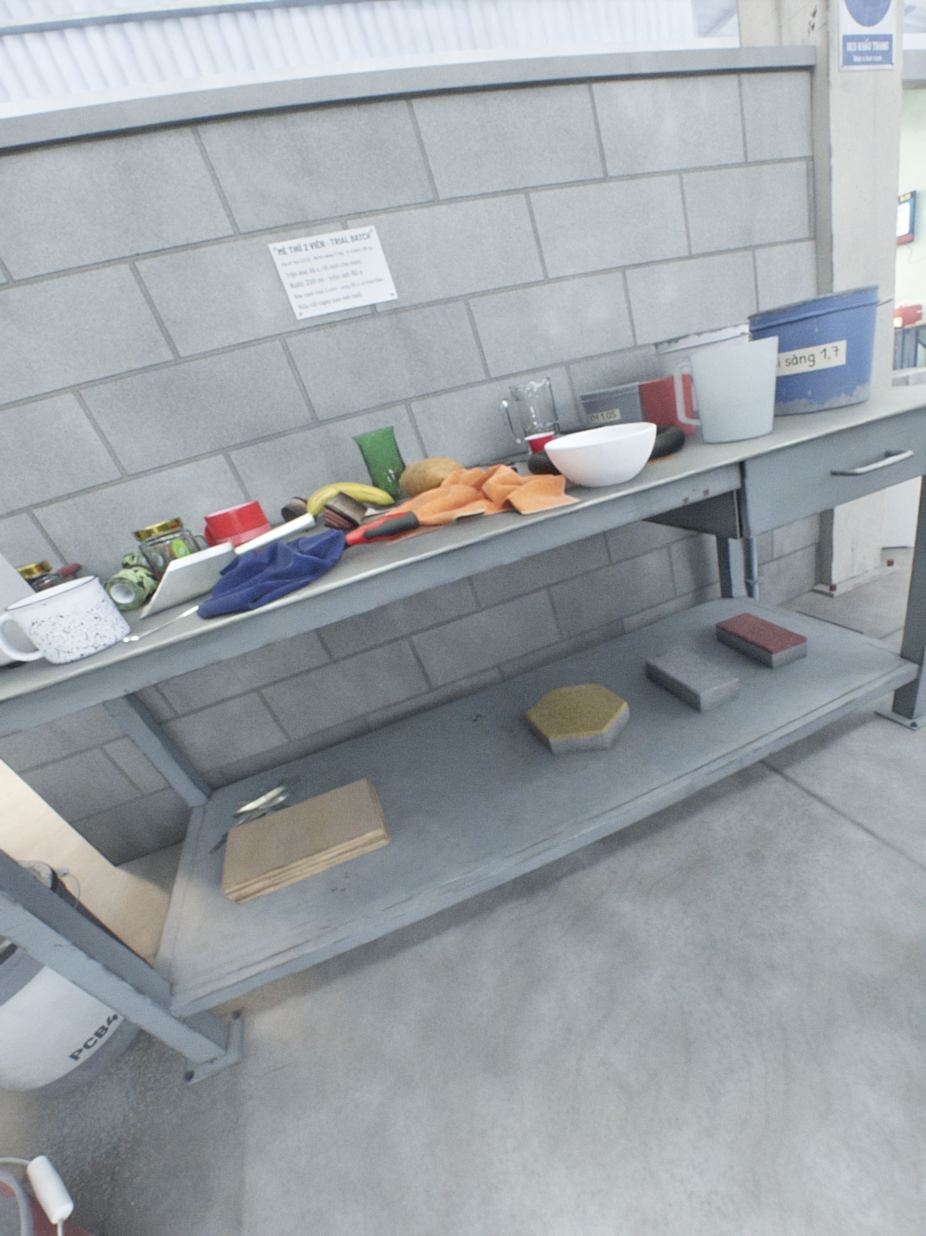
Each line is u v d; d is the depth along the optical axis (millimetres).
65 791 1171
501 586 1348
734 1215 500
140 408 936
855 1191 493
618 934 833
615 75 952
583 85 952
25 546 957
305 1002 844
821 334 749
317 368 1011
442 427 1141
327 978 878
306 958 761
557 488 635
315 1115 680
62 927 608
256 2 4878
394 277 989
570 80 937
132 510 999
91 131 747
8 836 1541
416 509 736
